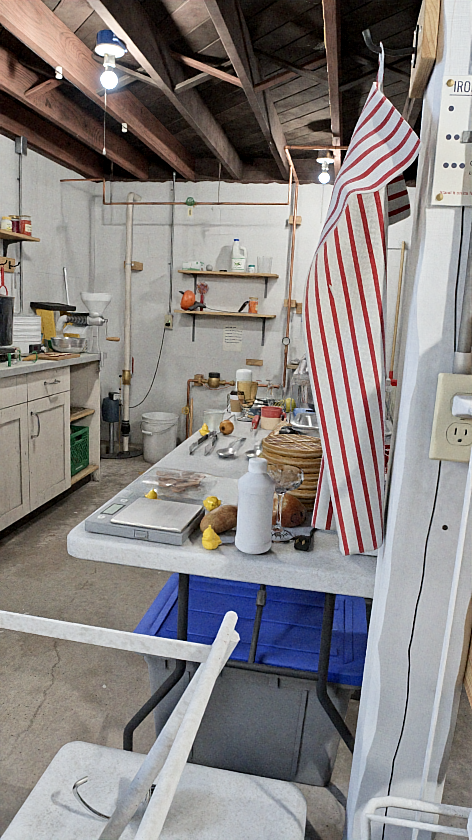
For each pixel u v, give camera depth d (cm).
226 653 42.5
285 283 461.6
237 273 447.5
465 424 71.8
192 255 471.6
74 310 424.0
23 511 296.0
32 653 197.5
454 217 72.6
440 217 72.9
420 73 73.9
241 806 96.3
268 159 457.3
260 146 424.9
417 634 83.9
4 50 268.0
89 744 108.5
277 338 471.0
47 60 241.0
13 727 161.6
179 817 93.5
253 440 206.2
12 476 284.3
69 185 432.3
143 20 230.0
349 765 154.3
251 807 96.2
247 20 236.7
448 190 71.7
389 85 296.5
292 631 150.0
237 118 364.1
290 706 140.7
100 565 268.8
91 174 461.5
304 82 299.7
